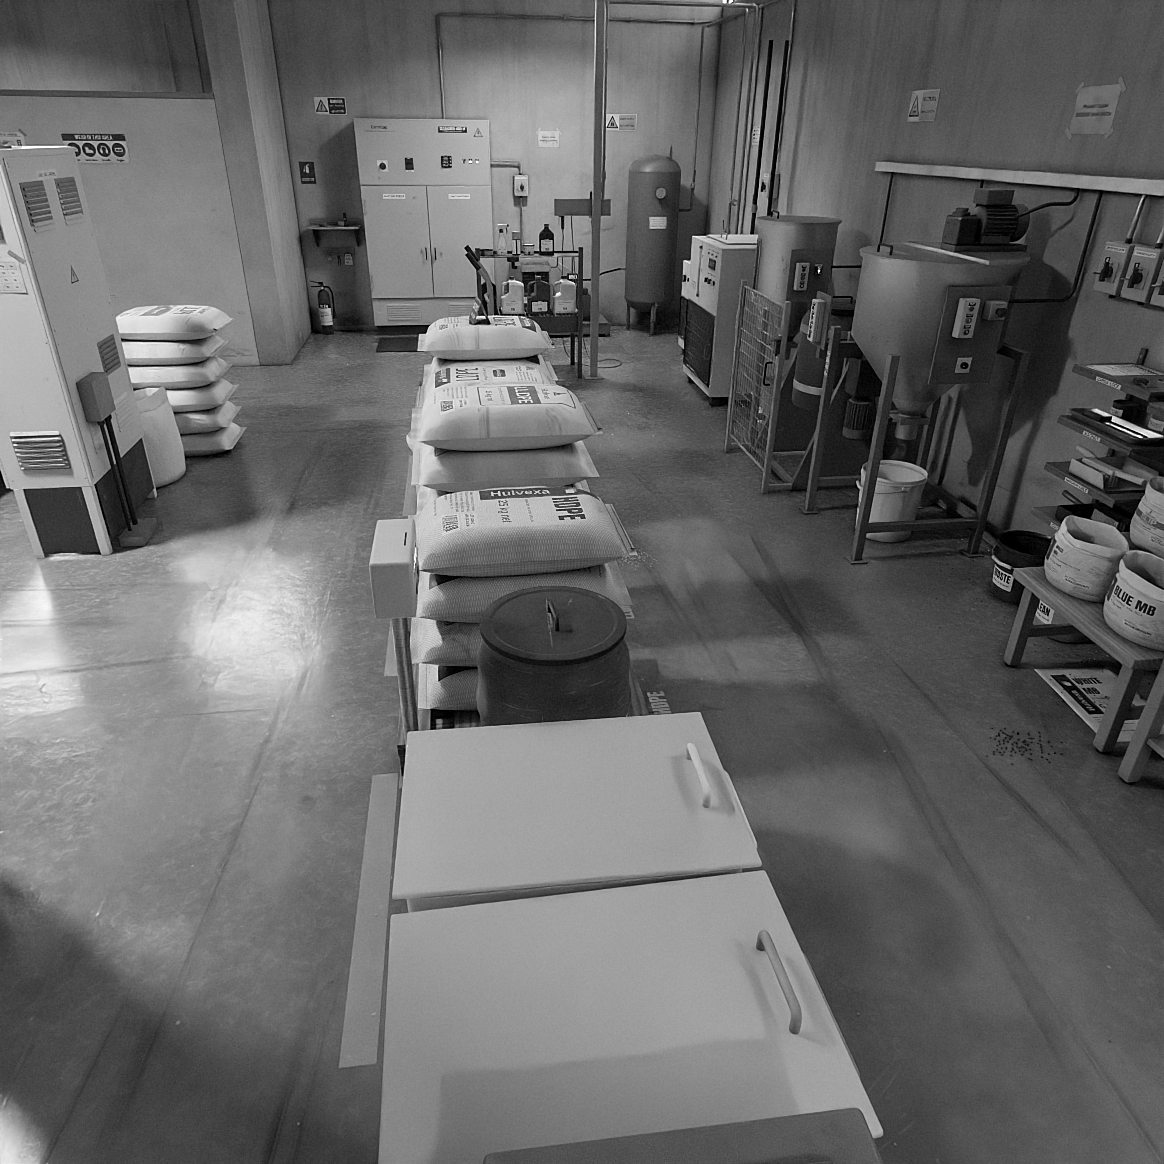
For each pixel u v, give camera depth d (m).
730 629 3.445
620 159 8.163
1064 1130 1.715
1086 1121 1.732
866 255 3.653
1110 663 3.250
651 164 7.737
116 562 3.921
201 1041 1.864
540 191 8.198
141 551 4.026
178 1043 1.860
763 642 3.359
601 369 7.240
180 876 2.276
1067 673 3.185
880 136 5.021
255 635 3.366
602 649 1.941
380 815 2.486
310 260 8.201
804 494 4.755
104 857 2.332
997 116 3.945
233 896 2.218
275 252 6.943
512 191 8.163
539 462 3.024
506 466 3.009
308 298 8.366
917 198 4.662
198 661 3.197
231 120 6.366
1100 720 2.928
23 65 9.399
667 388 6.718
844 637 3.399
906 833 2.444
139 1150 1.664
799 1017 1.184
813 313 4.226
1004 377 4.004
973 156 4.143
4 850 2.351
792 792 2.592
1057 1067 1.832
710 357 6.096
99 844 2.374
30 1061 1.820
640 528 4.321
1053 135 3.588
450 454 2.993
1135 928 2.157
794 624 3.485
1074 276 3.514
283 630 3.402
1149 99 3.089
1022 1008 1.955
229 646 3.292
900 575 3.886
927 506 4.618
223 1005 1.941
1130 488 3.121
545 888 1.444
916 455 4.826
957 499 4.213
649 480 4.923
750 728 2.870
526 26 7.544
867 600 3.673
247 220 6.698
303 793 2.566
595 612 2.096
